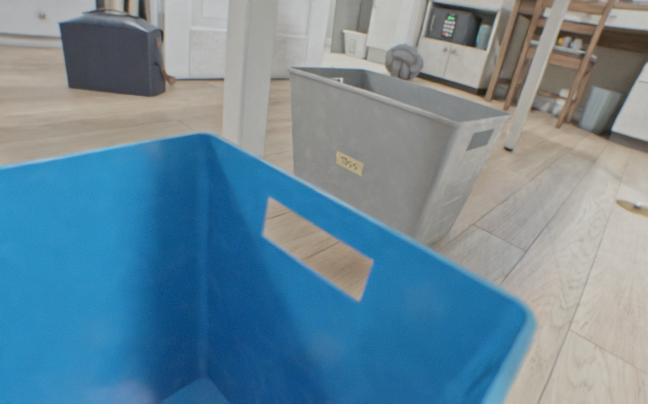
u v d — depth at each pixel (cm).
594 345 50.2
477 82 267.8
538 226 83.5
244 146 43.1
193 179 28.9
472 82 270.5
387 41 340.2
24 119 94.8
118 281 26.6
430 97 71.0
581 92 227.9
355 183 63.8
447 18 270.3
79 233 23.2
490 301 16.2
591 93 221.9
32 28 192.8
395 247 19.1
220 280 31.2
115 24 118.4
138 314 28.9
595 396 42.1
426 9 284.9
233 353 32.4
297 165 73.9
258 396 31.1
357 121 58.3
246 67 38.3
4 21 183.8
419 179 53.7
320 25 191.9
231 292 30.4
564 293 60.9
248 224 26.9
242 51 37.5
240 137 42.3
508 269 65.2
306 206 22.7
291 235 64.5
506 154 135.6
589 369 45.9
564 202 101.0
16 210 19.8
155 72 128.7
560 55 201.9
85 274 24.4
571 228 85.7
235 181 27.0
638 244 83.9
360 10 389.5
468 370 17.4
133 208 25.7
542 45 120.6
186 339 33.9
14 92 115.8
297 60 194.6
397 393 20.8
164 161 26.4
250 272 28.0
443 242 70.2
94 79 127.7
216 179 28.6
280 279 25.7
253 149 44.4
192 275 32.1
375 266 20.1
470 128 49.6
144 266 28.0
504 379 11.6
